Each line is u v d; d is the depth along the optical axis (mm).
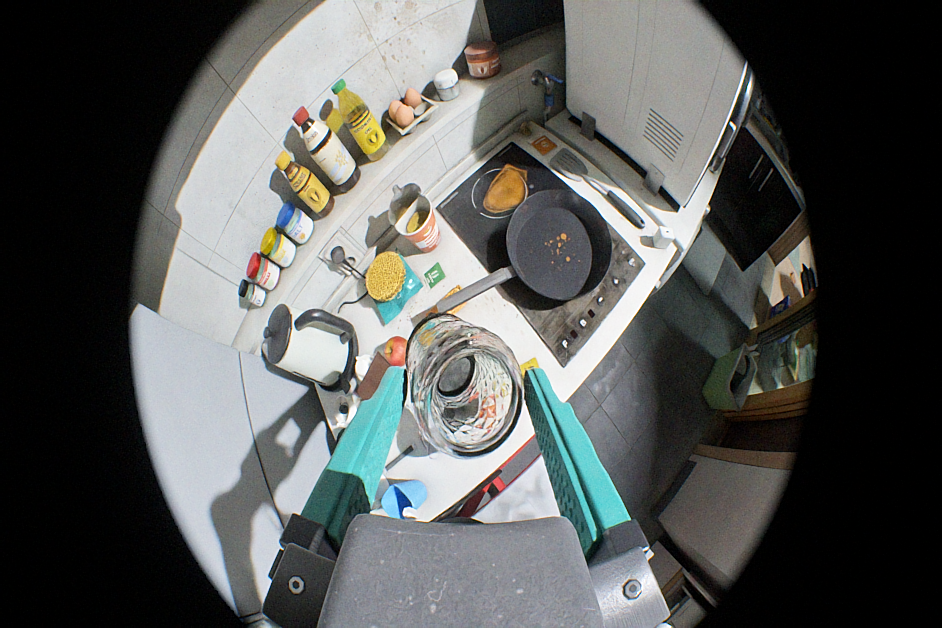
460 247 615
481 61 480
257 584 151
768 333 733
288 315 427
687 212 505
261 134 324
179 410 189
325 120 425
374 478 78
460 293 508
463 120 562
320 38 275
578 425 91
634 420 1120
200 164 227
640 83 354
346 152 464
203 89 132
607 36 325
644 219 517
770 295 909
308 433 553
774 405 446
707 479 675
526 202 552
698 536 480
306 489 425
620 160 596
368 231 608
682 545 599
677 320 1172
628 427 1120
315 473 486
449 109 519
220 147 254
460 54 510
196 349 296
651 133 427
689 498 714
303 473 449
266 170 387
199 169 231
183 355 248
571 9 332
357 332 629
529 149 650
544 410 103
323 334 513
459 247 616
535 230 568
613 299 489
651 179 523
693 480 779
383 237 650
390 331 604
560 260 535
